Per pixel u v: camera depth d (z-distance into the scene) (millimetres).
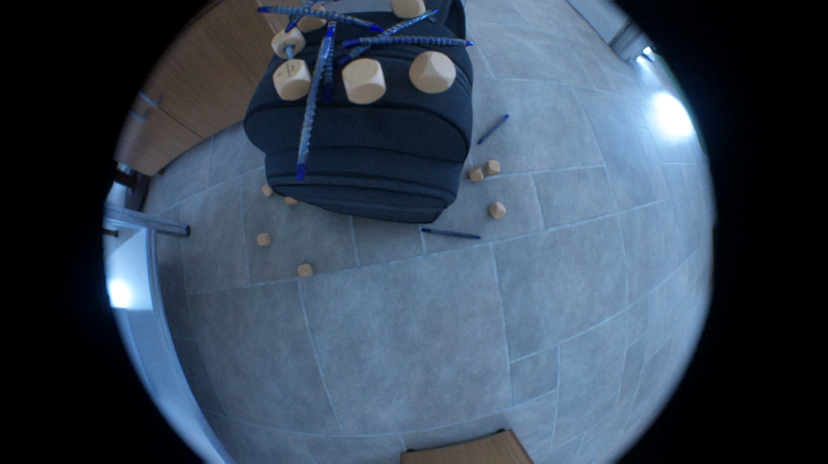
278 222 627
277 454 538
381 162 280
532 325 603
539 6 756
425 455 513
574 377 583
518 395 580
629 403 555
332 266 616
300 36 188
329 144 275
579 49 721
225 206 631
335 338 597
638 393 558
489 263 620
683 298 603
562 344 596
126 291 364
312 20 187
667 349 577
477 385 585
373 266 618
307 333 597
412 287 613
